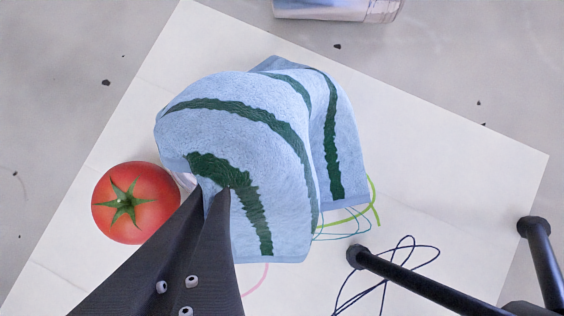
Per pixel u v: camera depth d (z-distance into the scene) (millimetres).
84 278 246
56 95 274
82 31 284
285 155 149
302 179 171
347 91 264
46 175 262
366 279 238
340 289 238
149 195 211
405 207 246
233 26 278
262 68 266
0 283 248
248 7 282
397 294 236
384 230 244
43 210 257
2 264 250
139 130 265
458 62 266
